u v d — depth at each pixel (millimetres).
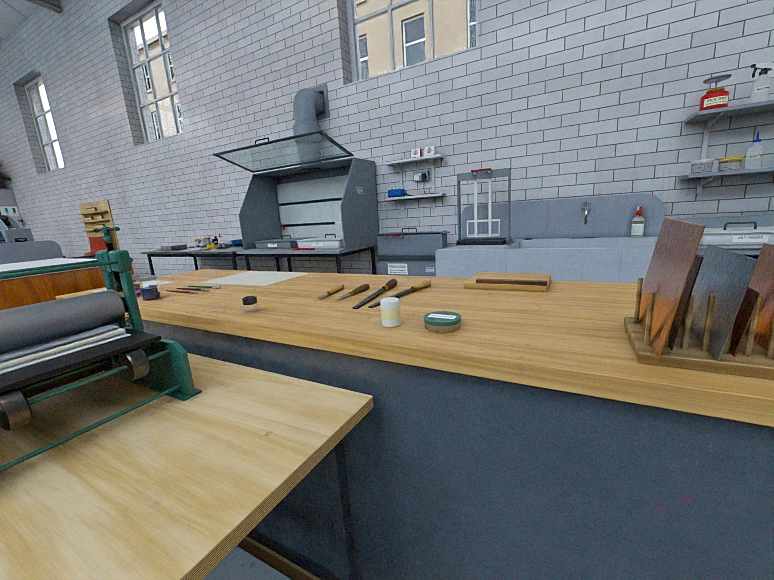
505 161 2776
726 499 492
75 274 1718
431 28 2981
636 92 2299
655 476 530
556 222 2667
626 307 822
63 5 5263
